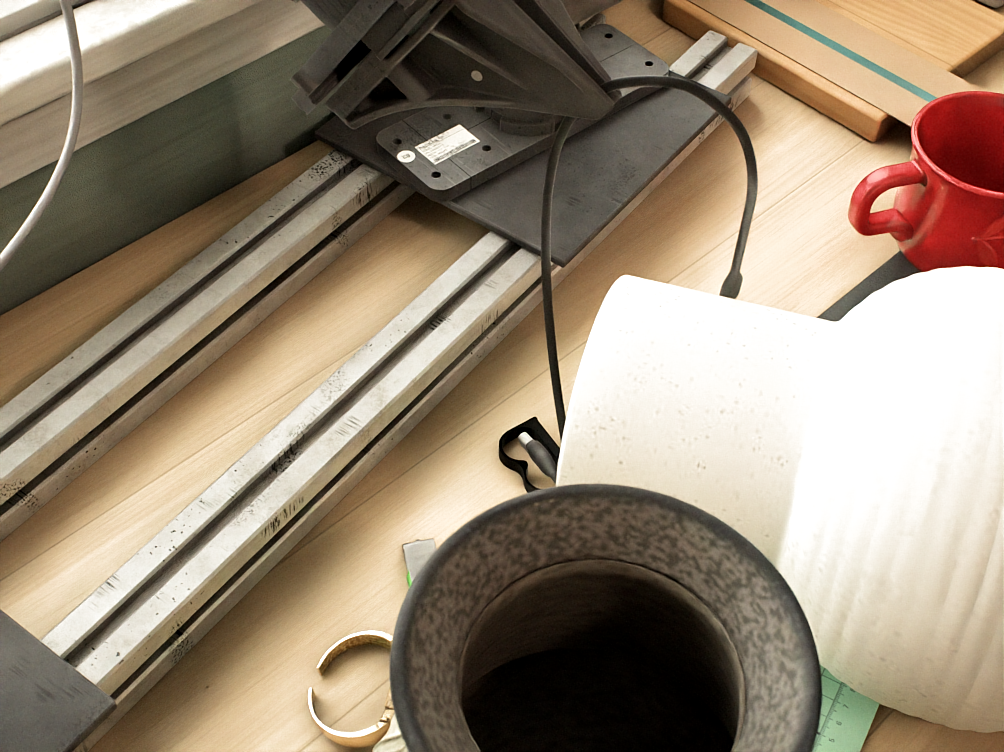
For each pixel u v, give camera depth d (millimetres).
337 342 793
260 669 652
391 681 400
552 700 580
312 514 697
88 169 793
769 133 926
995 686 524
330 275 830
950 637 517
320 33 864
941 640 520
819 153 913
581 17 762
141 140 809
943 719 561
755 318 594
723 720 501
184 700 641
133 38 711
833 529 535
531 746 584
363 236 853
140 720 634
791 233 860
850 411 539
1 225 771
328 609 675
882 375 535
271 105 870
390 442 734
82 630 620
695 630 455
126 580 638
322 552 697
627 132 852
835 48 953
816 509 543
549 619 489
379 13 519
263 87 856
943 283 563
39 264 809
